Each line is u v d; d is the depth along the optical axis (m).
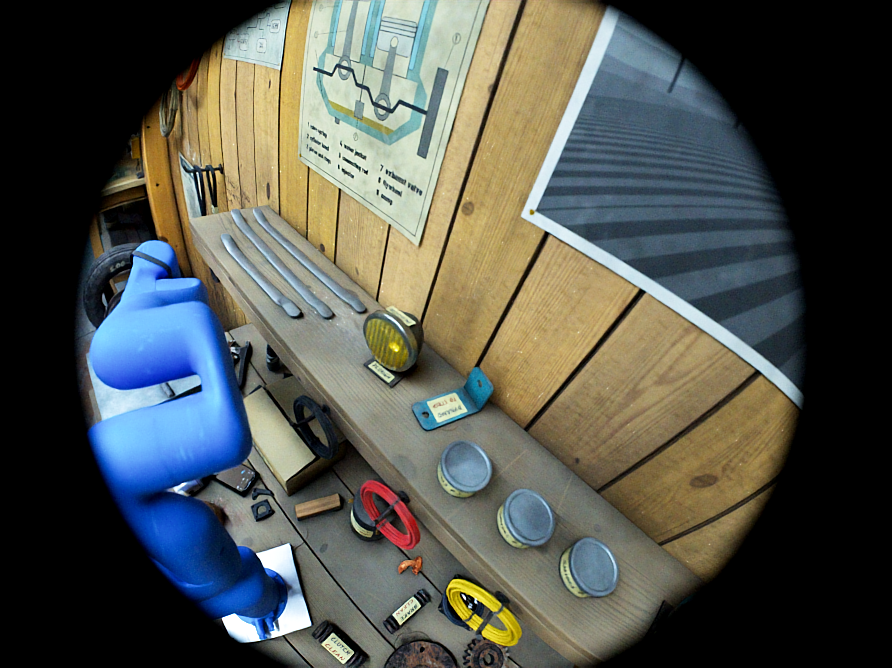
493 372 0.575
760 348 0.298
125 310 0.309
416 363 0.620
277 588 0.588
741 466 0.350
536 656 0.640
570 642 0.352
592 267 0.394
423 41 0.408
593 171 0.348
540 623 0.379
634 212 0.337
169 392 0.686
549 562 0.418
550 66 0.330
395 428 0.509
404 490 0.476
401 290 0.654
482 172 0.440
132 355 0.280
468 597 0.673
